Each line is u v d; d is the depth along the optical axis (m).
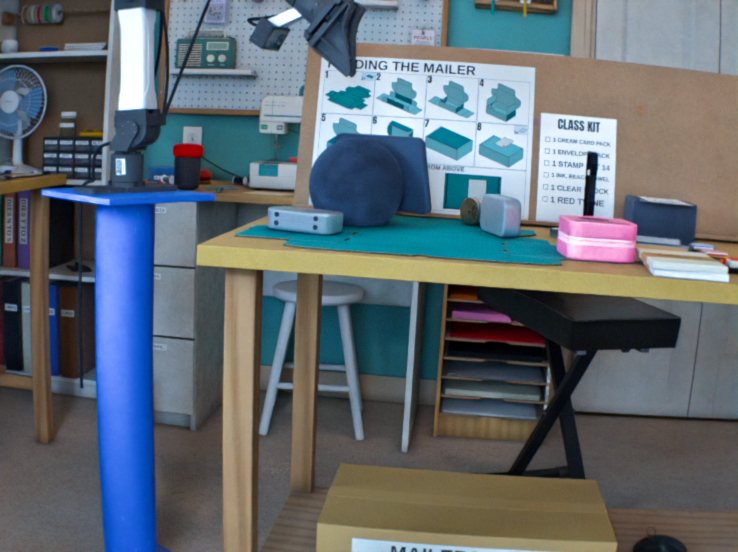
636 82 1.713
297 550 1.603
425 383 3.271
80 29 3.207
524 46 3.057
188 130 3.234
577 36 3.013
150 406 1.687
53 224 3.116
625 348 2.007
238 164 3.237
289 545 1.621
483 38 3.069
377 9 3.071
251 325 1.277
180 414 2.876
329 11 1.491
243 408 1.297
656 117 1.706
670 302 3.139
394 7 2.998
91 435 2.715
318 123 1.773
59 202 3.151
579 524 1.551
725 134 1.689
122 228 1.591
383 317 3.261
